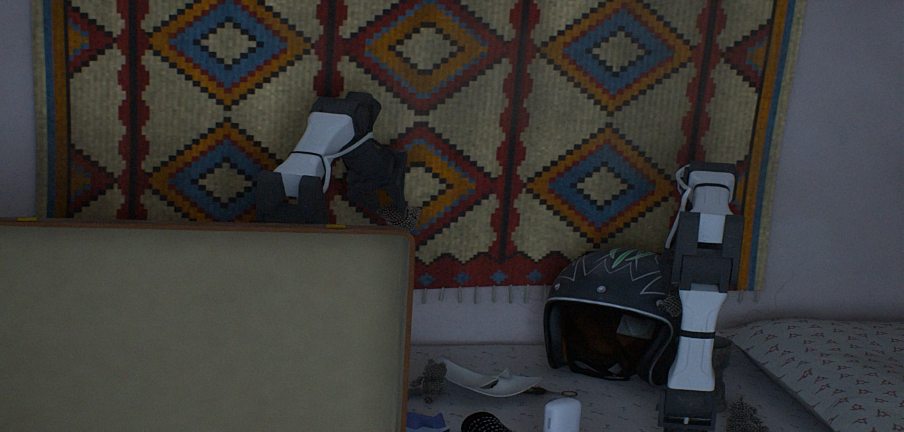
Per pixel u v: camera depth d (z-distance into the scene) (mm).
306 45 3536
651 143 3695
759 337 3577
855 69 3715
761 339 3568
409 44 3564
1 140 3514
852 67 3713
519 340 3791
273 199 3155
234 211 3615
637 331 3631
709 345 3066
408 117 3608
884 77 3729
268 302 2791
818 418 3320
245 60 3528
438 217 3679
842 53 3701
